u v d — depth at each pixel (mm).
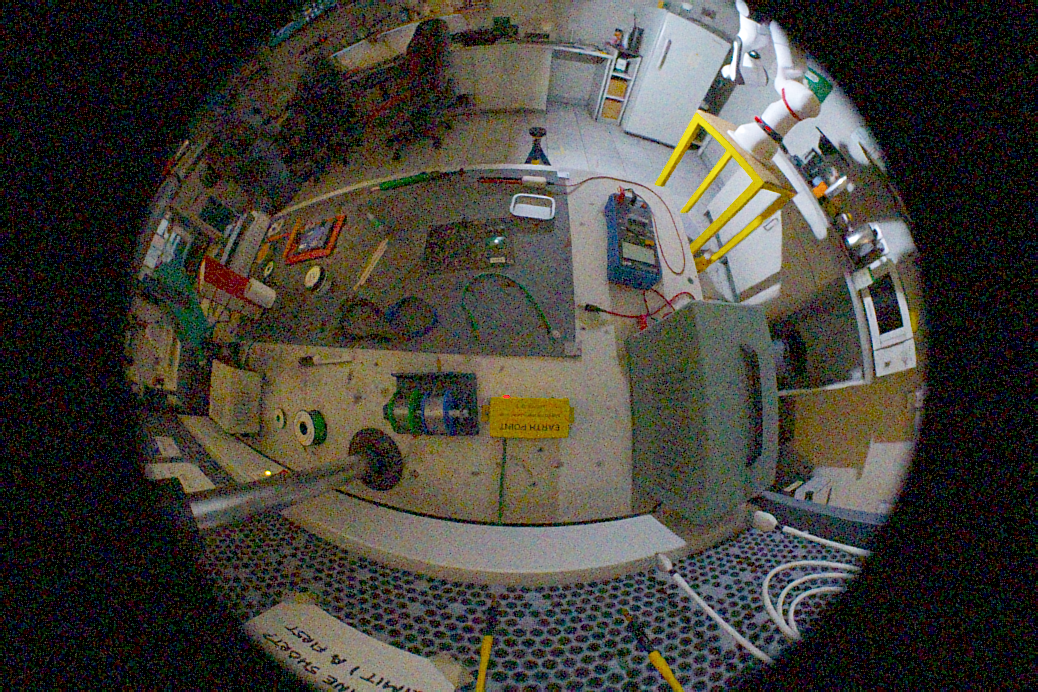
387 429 310
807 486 533
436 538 188
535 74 1182
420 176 391
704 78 739
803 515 91
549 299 357
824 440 606
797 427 864
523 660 59
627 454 314
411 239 375
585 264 375
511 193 402
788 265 716
